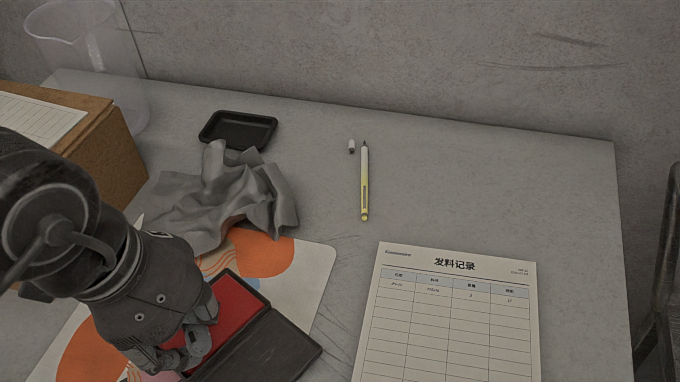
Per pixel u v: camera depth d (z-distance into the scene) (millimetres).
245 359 536
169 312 391
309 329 558
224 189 663
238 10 756
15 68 977
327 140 763
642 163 747
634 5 604
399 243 630
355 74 777
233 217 634
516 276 576
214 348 534
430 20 686
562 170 696
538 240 622
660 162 738
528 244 619
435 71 736
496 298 559
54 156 286
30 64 958
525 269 582
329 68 782
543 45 667
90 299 354
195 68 855
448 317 547
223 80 856
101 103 635
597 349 528
